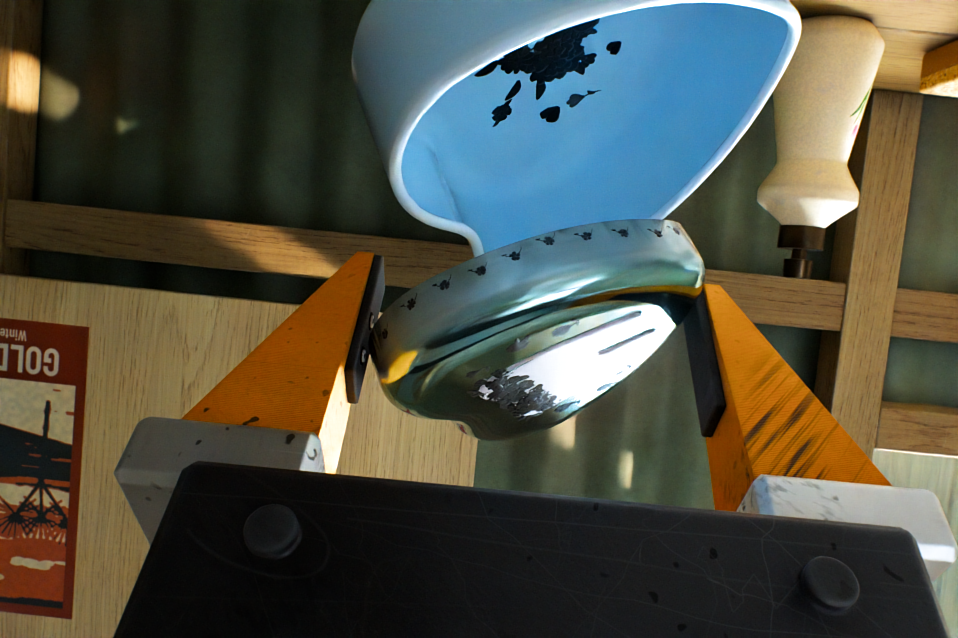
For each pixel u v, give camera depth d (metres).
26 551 0.717
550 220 0.159
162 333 0.700
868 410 0.701
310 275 0.709
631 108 0.153
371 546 0.086
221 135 0.754
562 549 0.087
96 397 0.706
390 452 0.702
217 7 0.739
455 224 0.125
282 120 0.744
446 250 0.704
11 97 0.703
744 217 0.743
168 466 0.109
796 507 0.111
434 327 0.130
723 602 0.084
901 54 0.571
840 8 0.495
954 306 0.696
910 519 0.111
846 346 0.697
